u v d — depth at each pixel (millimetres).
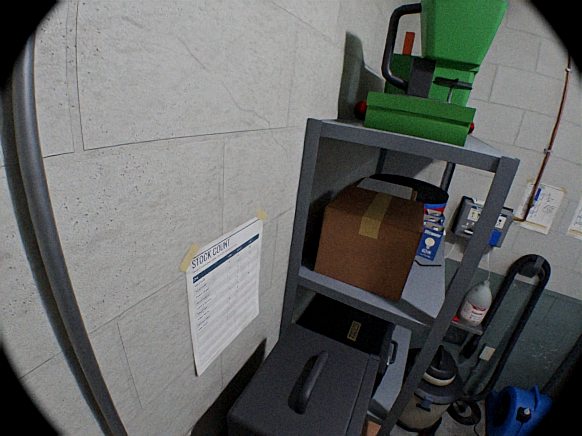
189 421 546
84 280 272
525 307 1645
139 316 356
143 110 282
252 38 399
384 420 839
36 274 225
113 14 220
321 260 813
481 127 1481
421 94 665
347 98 873
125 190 291
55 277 221
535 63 1251
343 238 760
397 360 1083
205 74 343
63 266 226
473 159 523
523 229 1531
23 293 216
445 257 1801
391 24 634
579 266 1422
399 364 1065
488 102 1425
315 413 519
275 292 786
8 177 186
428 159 1668
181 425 521
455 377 1564
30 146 178
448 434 1675
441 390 1526
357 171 1305
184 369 483
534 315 1630
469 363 1941
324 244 791
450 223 1722
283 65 495
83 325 259
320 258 813
